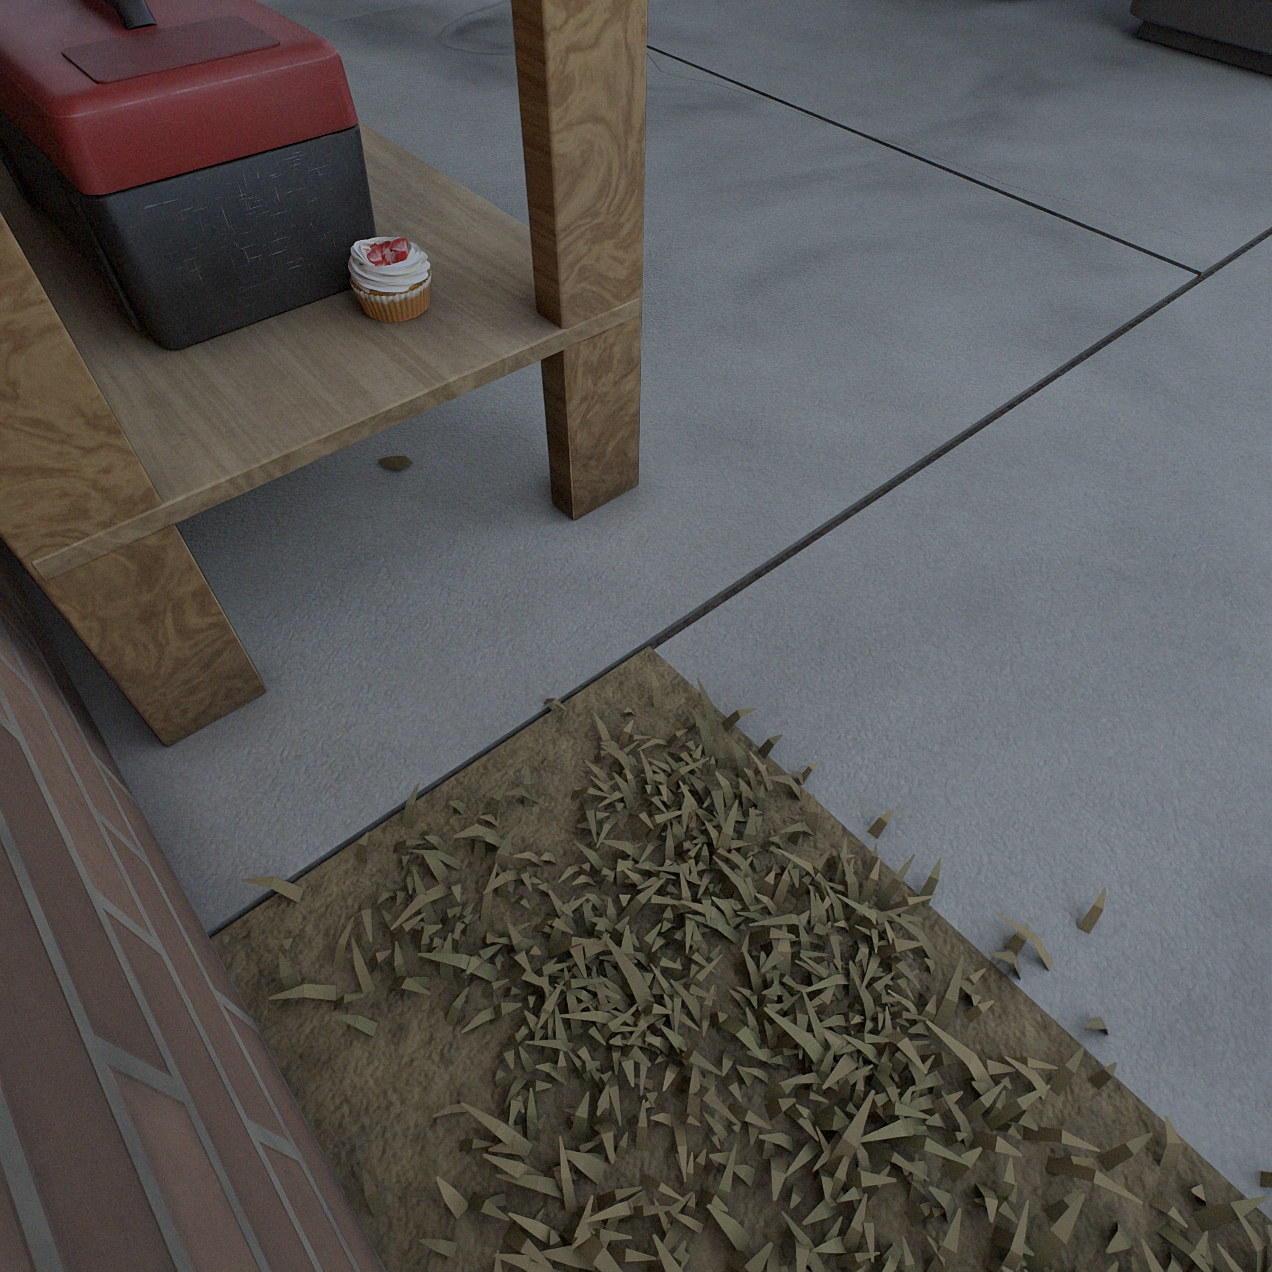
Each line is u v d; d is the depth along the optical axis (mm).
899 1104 521
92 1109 248
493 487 905
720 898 623
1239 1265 490
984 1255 491
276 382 652
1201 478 931
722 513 885
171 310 651
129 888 462
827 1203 499
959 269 1215
